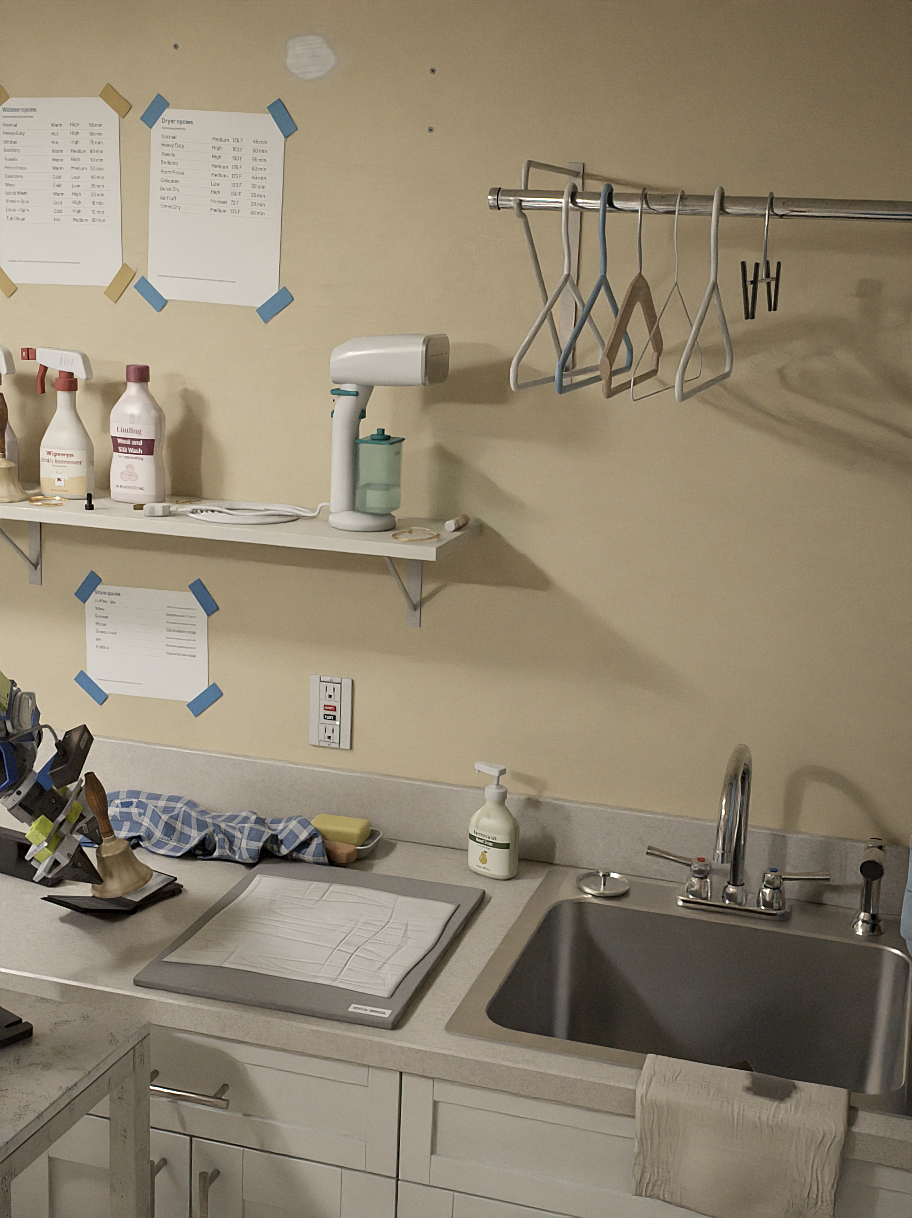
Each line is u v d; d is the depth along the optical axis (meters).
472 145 2.296
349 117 2.340
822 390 2.221
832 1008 2.238
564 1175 1.899
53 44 2.452
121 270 2.489
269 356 2.448
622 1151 1.871
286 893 2.270
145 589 2.586
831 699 2.300
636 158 2.233
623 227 2.256
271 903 2.235
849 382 2.208
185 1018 1.972
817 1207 1.774
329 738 2.541
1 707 1.947
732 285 2.228
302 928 2.159
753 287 1.782
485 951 2.143
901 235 2.152
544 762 2.446
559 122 2.254
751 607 2.308
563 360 1.810
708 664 2.342
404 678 2.486
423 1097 1.925
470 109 2.287
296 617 2.519
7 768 2.028
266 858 2.398
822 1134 1.750
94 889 2.101
